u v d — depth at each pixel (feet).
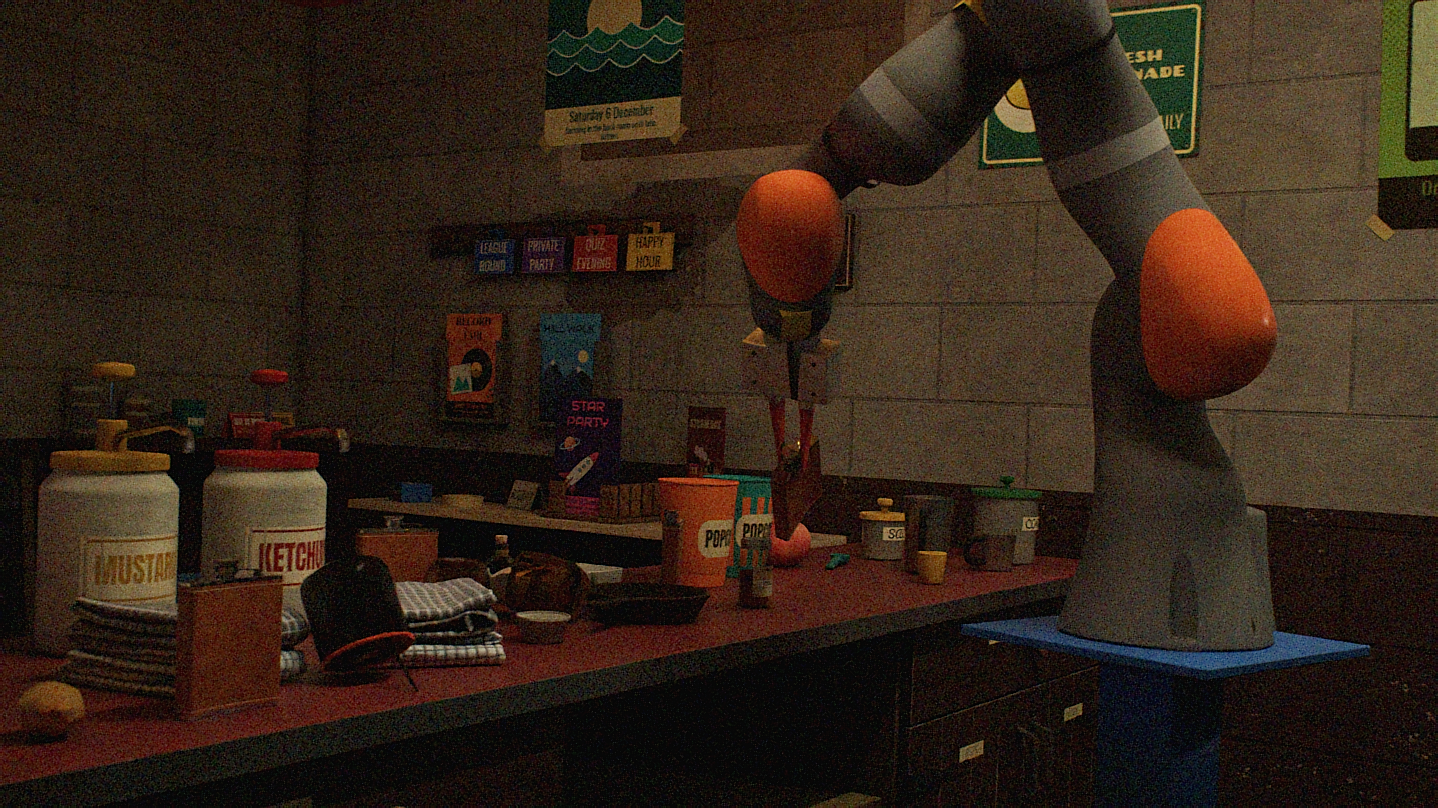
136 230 12.731
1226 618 5.489
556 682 5.039
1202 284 5.404
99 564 4.987
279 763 4.109
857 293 10.789
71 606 4.619
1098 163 5.518
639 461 11.892
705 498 7.460
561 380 12.224
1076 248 9.862
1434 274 8.642
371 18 13.676
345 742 4.298
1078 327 9.849
